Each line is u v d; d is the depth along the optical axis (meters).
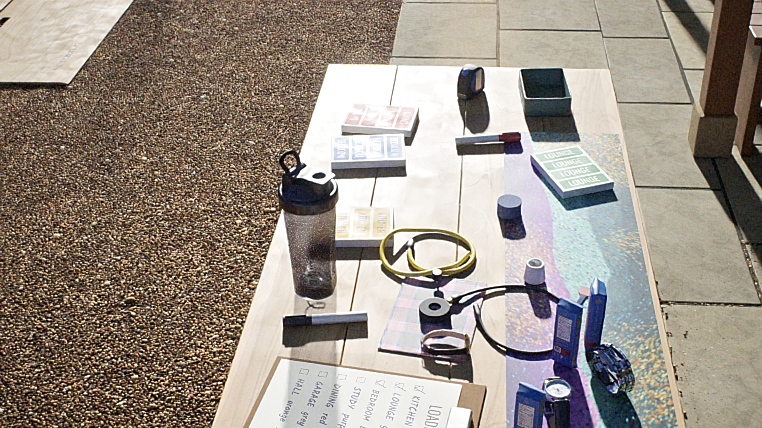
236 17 4.630
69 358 2.683
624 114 3.731
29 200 3.345
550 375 1.468
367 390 1.446
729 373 2.555
